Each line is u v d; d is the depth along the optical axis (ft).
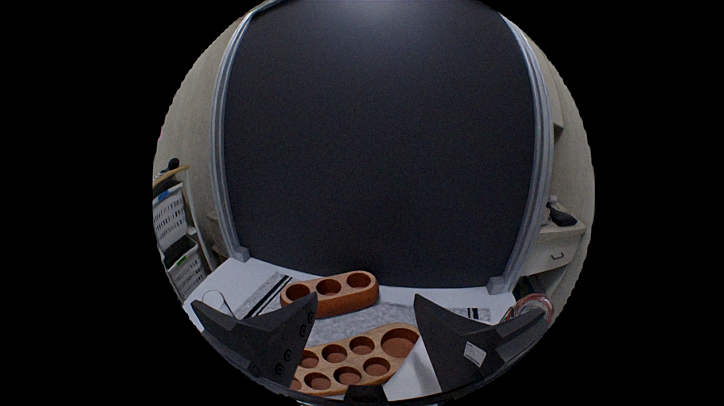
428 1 0.749
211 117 1.132
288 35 0.975
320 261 1.481
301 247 1.471
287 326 0.212
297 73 1.075
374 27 0.911
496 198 1.128
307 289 1.151
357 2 0.832
